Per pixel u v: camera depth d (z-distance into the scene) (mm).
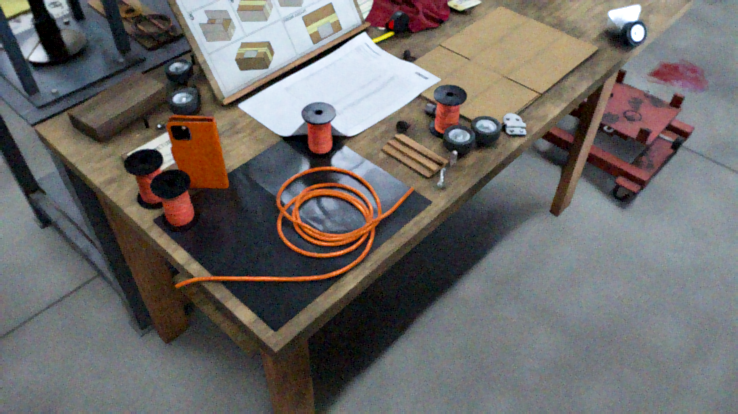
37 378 1790
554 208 2243
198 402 1745
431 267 2089
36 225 2200
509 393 1775
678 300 2007
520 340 1896
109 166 1164
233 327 1665
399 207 1096
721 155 2505
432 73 1376
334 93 1330
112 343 1872
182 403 1742
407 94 1325
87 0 1600
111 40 1457
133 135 1227
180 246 1030
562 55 1432
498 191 2346
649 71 2917
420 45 1469
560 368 1832
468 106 1294
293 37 1386
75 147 1200
